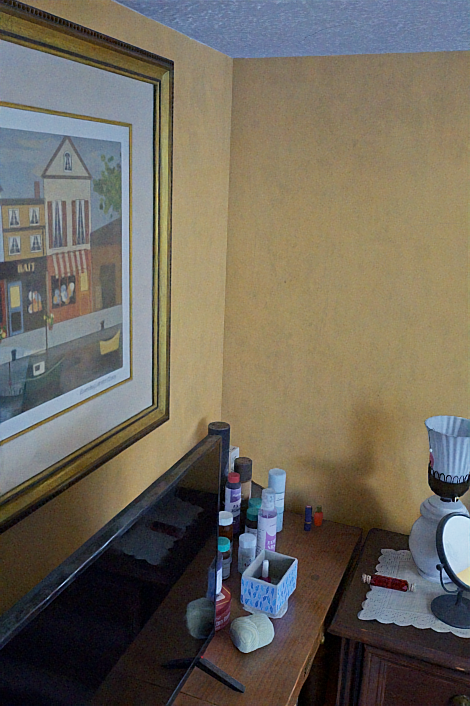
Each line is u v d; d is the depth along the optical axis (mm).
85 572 801
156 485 1003
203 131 1622
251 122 1747
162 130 1380
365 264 1715
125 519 899
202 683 1259
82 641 816
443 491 1532
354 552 1758
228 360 1933
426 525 1576
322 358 1819
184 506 1078
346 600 1518
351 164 1672
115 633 899
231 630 1350
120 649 920
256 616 1374
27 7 952
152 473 1606
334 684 2044
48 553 1241
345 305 1760
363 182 1671
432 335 1690
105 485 1404
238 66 1727
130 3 1222
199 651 1240
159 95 1349
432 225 1630
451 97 1550
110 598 872
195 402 1794
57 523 1256
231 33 1441
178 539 1071
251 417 1946
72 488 1288
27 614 699
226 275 1874
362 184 1673
